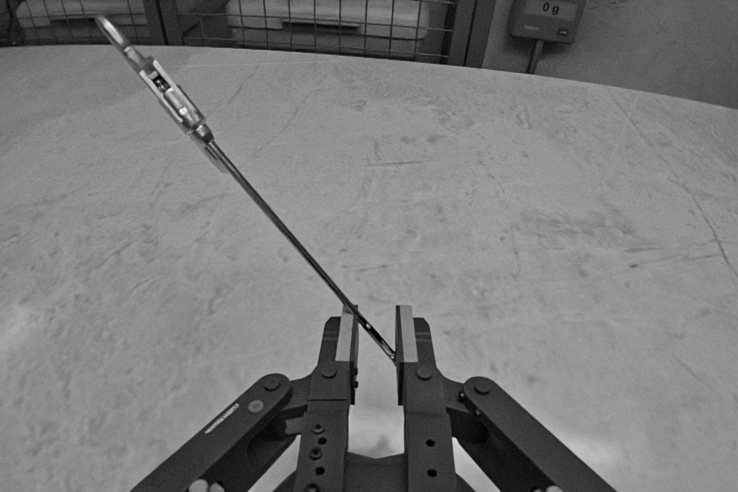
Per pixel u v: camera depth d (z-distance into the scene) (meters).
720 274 0.302
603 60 1.468
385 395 0.226
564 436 0.212
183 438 0.204
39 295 0.262
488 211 0.344
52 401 0.211
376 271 0.291
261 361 0.238
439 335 0.255
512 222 0.335
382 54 0.956
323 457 0.105
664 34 1.364
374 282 0.284
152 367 0.231
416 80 0.528
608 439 0.211
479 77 0.546
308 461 0.104
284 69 0.537
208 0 1.133
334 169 0.378
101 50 0.585
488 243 0.316
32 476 0.182
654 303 0.279
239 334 0.250
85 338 0.241
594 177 0.389
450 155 0.403
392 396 0.226
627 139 0.448
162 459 0.195
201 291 0.272
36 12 0.946
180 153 0.388
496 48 1.501
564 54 1.477
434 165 0.390
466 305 0.273
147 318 0.255
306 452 0.107
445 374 0.237
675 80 1.468
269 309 0.264
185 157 0.383
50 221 0.314
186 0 1.012
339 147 0.405
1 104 0.461
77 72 0.526
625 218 0.346
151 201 0.336
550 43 1.459
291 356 0.241
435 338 0.254
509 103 0.493
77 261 0.285
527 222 0.336
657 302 0.280
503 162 0.399
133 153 0.386
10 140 0.400
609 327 0.264
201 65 0.541
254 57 0.565
